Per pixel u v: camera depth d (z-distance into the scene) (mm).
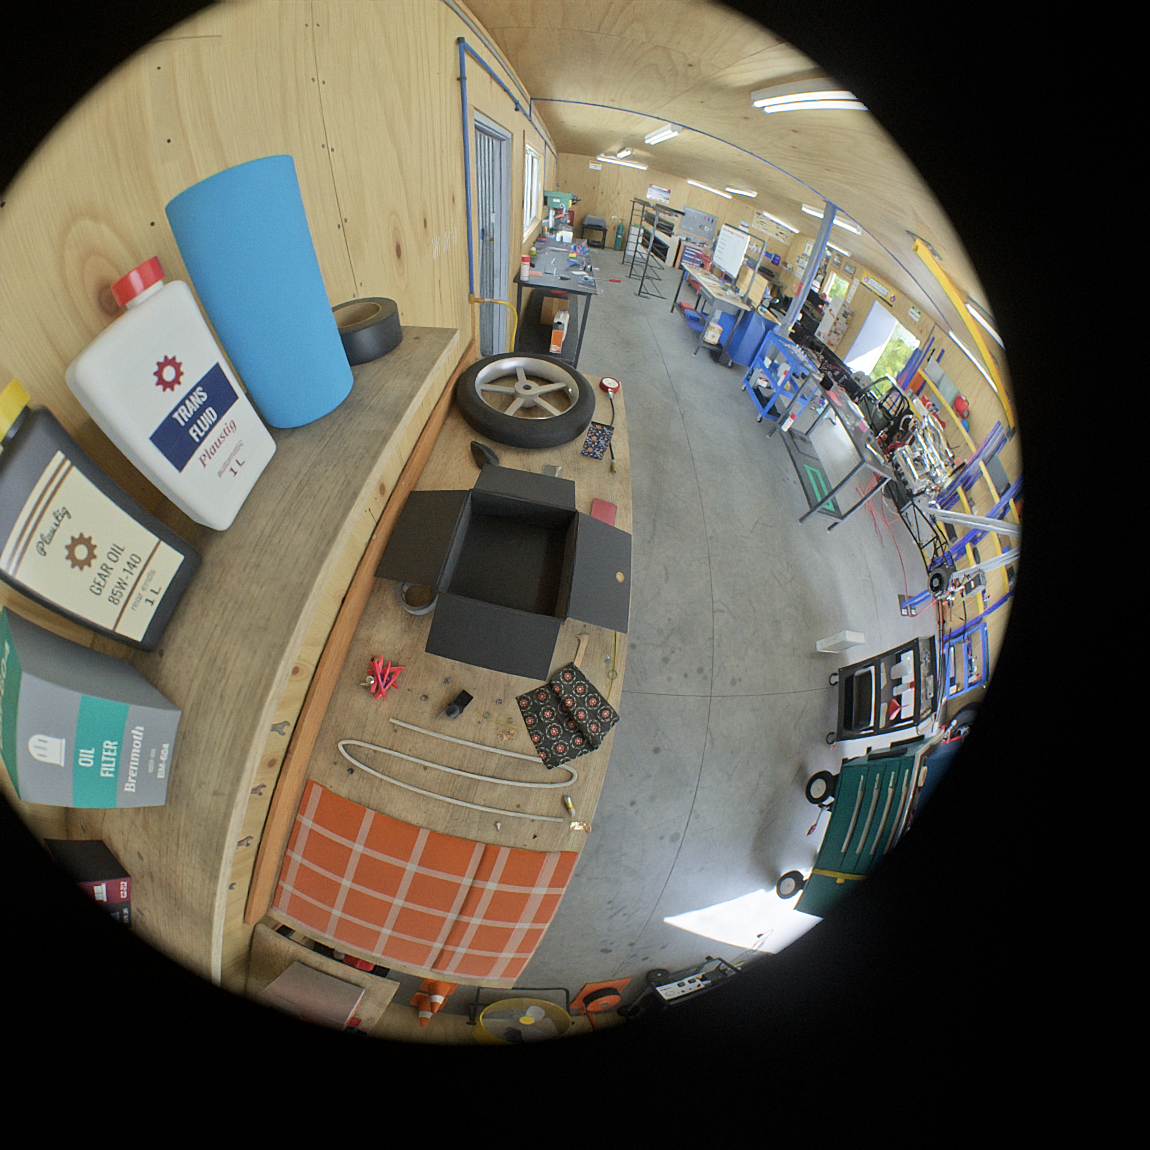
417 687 709
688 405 2655
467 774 571
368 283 567
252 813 369
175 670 164
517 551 911
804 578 1558
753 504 1973
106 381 103
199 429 188
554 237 3337
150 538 161
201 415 188
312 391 289
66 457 89
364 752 606
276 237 171
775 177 1142
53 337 93
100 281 119
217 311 191
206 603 200
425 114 453
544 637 668
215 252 149
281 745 511
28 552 62
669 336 3515
